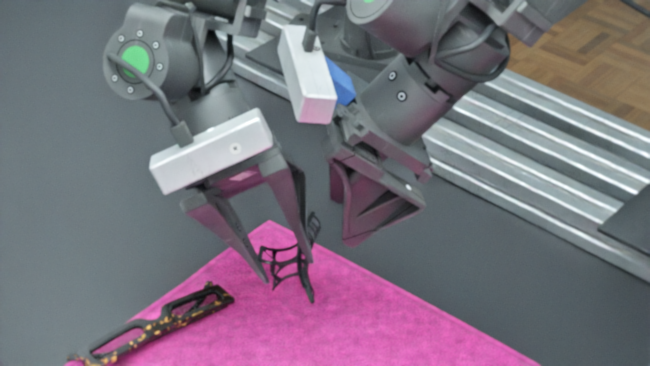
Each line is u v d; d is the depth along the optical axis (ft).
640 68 10.089
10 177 4.162
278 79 4.592
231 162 3.081
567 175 4.155
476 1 2.959
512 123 4.292
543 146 4.156
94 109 4.499
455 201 4.124
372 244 3.935
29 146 4.306
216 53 3.354
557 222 3.965
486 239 3.970
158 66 3.104
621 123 4.279
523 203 4.036
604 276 3.842
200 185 3.429
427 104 3.104
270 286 3.743
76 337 3.567
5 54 4.785
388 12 2.891
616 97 9.731
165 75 3.099
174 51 3.128
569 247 3.949
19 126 4.401
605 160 4.102
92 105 4.520
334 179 3.448
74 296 3.704
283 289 3.734
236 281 3.757
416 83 3.087
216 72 3.329
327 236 3.960
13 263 3.815
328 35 4.595
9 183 4.136
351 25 4.436
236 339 3.558
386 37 2.964
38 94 4.568
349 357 3.513
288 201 3.325
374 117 3.143
